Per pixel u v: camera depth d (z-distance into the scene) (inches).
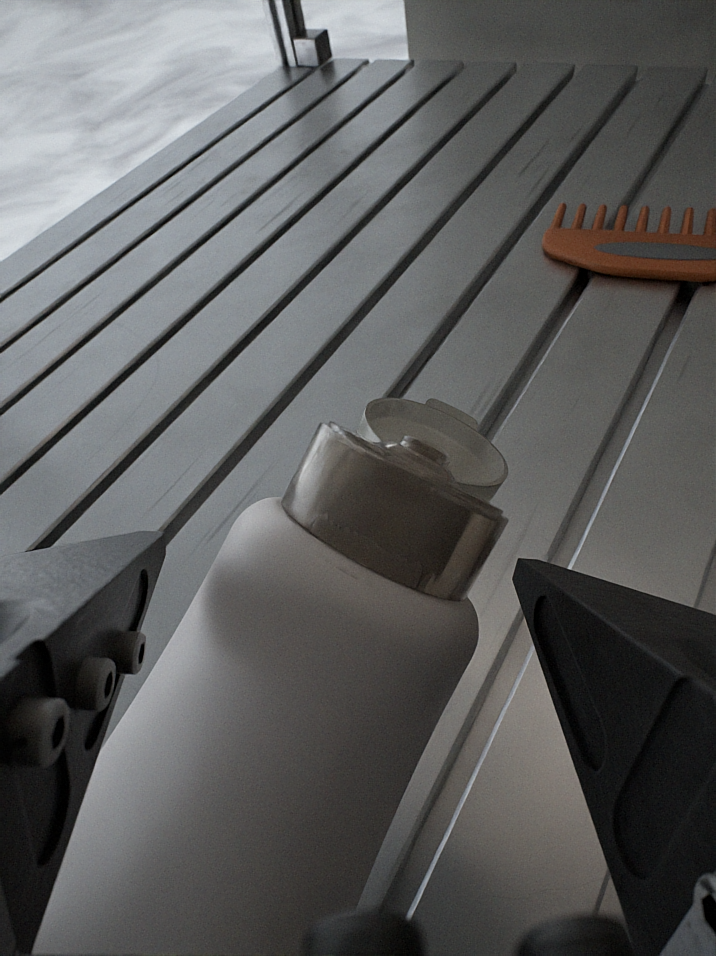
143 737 3.89
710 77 24.36
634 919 2.72
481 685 8.51
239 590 3.63
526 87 20.59
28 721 2.11
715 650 2.87
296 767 3.47
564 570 4.23
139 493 11.92
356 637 3.37
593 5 24.78
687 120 18.29
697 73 19.08
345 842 3.71
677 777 2.55
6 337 16.33
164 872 3.70
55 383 14.65
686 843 2.42
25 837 2.27
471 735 8.57
